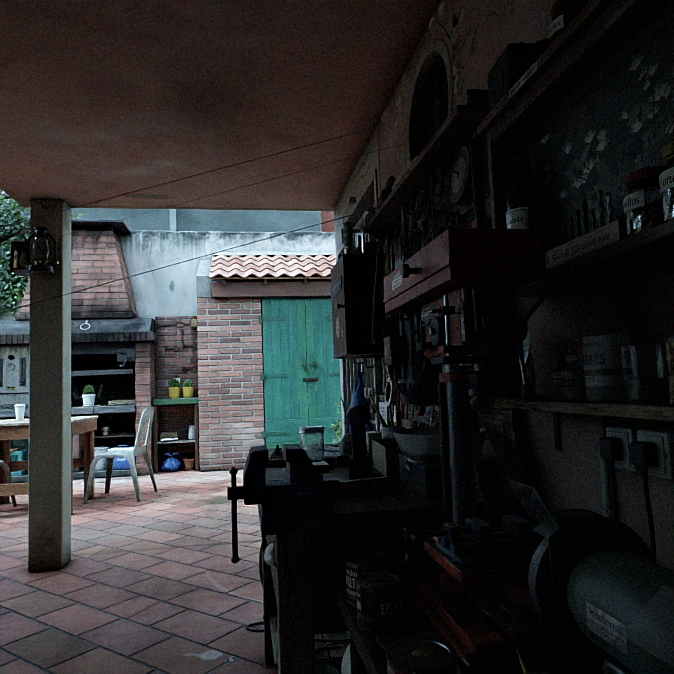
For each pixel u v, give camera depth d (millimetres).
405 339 1198
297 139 2856
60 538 3430
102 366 7817
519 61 1175
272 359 7524
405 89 2246
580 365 1132
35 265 3398
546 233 1226
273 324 7565
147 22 1908
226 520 4537
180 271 8265
